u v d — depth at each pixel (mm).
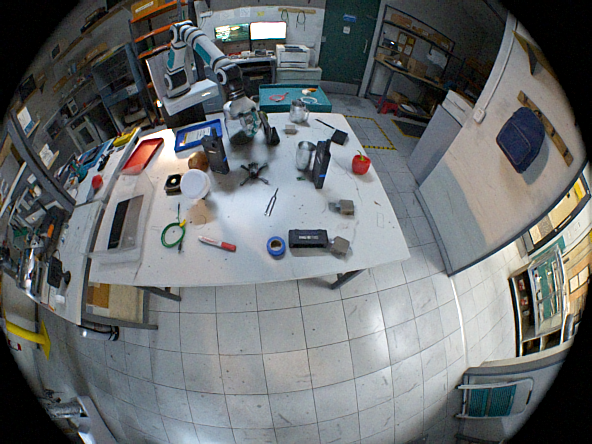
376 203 690
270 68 2322
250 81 2338
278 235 608
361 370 1018
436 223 1528
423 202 1686
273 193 686
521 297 1038
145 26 1073
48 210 479
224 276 535
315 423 816
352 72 2495
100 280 470
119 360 854
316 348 1103
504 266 1386
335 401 906
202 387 903
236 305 1221
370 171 774
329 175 744
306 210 658
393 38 1786
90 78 1236
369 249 597
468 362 912
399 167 1988
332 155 806
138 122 2170
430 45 1688
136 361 896
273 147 813
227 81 498
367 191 716
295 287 1306
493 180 806
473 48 1263
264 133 748
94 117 1688
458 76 2074
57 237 521
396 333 1141
